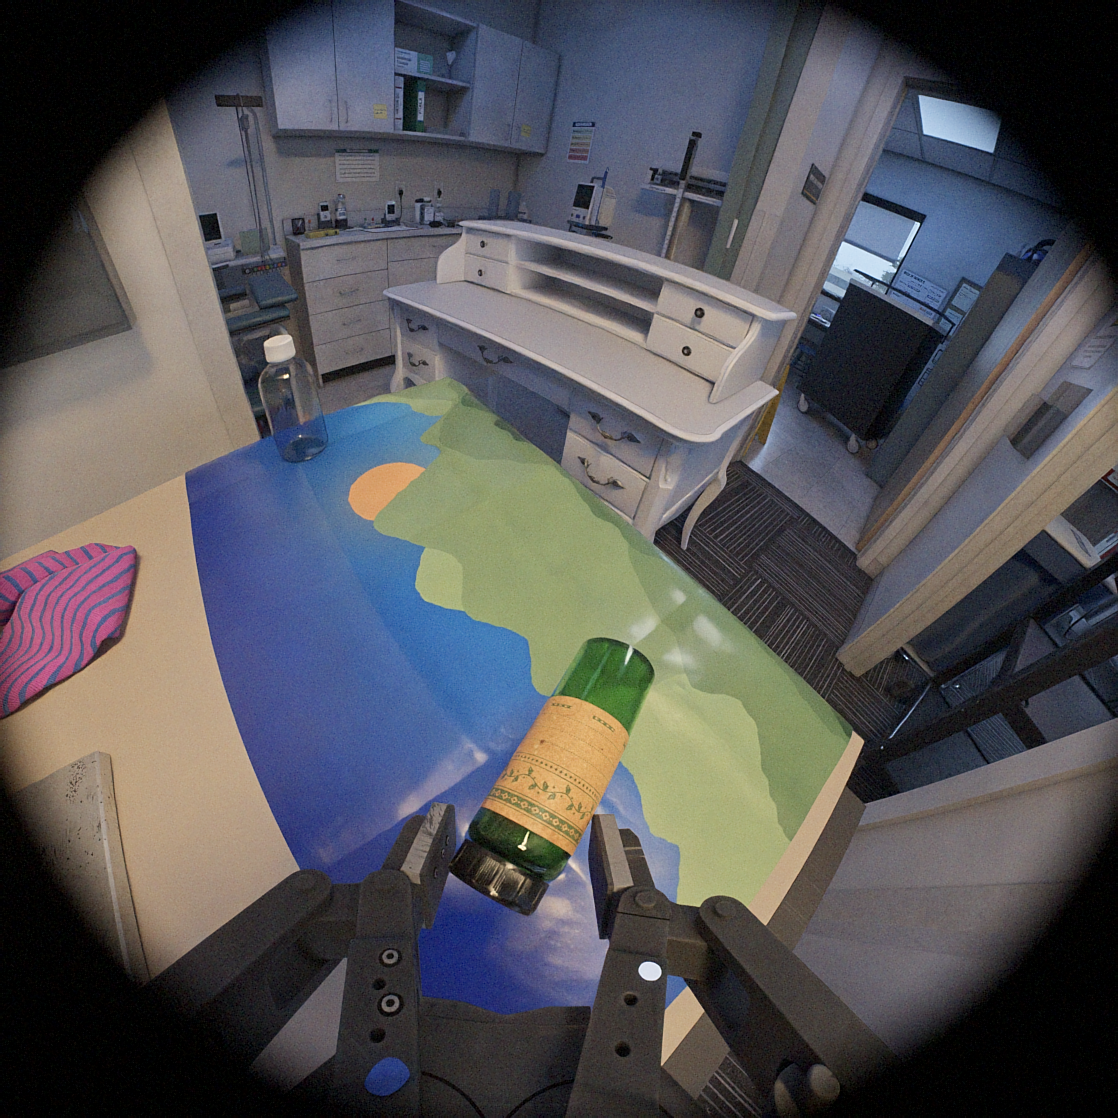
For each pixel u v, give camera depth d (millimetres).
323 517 335
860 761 1007
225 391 504
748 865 205
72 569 202
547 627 307
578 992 147
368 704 241
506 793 108
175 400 448
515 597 320
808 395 2986
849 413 2701
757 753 260
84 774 141
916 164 2026
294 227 1652
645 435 873
